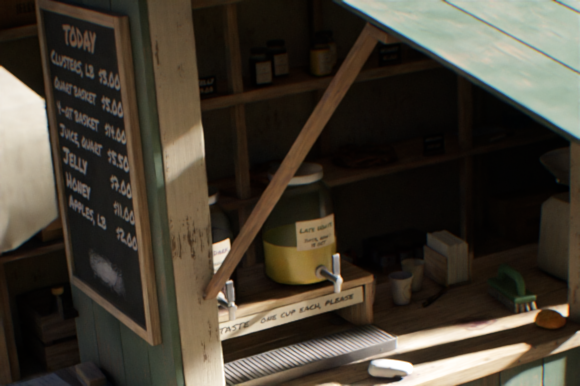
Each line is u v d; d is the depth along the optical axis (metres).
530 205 5.142
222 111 4.727
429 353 3.117
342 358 3.089
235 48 4.296
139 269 2.671
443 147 4.840
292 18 4.721
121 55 2.444
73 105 2.780
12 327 4.287
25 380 3.127
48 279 4.651
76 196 2.914
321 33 4.608
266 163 4.775
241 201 4.494
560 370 3.188
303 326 3.333
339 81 1.957
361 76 4.525
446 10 1.848
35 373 4.414
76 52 2.682
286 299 3.114
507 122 5.165
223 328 3.061
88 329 3.129
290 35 4.741
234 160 4.480
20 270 4.590
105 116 2.624
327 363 3.074
